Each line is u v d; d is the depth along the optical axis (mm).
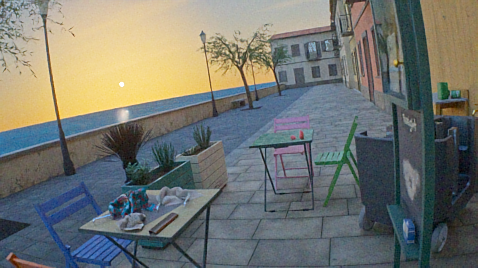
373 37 8699
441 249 1758
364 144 2083
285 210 2985
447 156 1618
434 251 1728
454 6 2718
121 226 1340
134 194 1601
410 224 1186
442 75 3500
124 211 1526
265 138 3171
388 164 1923
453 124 2245
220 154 3972
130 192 1682
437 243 1693
